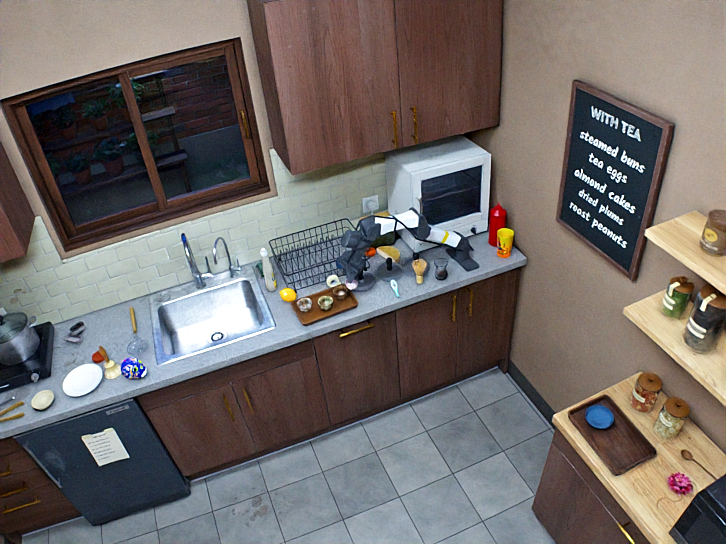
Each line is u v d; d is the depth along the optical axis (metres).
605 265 2.038
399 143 2.281
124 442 2.230
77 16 1.779
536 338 2.717
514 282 2.694
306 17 1.826
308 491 2.638
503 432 2.822
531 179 2.338
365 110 2.131
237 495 2.640
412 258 2.601
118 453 2.248
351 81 2.036
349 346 2.488
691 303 1.644
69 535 2.471
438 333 2.684
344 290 2.434
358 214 2.799
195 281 2.554
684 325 1.570
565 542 2.115
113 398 2.072
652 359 1.921
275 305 2.436
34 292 2.312
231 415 2.384
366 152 2.245
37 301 2.343
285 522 2.507
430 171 2.400
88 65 1.897
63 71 1.869
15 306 2.308
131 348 2.280
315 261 2.676
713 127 1.377
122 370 2.087
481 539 2.360
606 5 1.587
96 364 2.214
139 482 2.412
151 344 2.292
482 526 2.412
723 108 1.324
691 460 1.658
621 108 1.658
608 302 2.085
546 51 1.951
